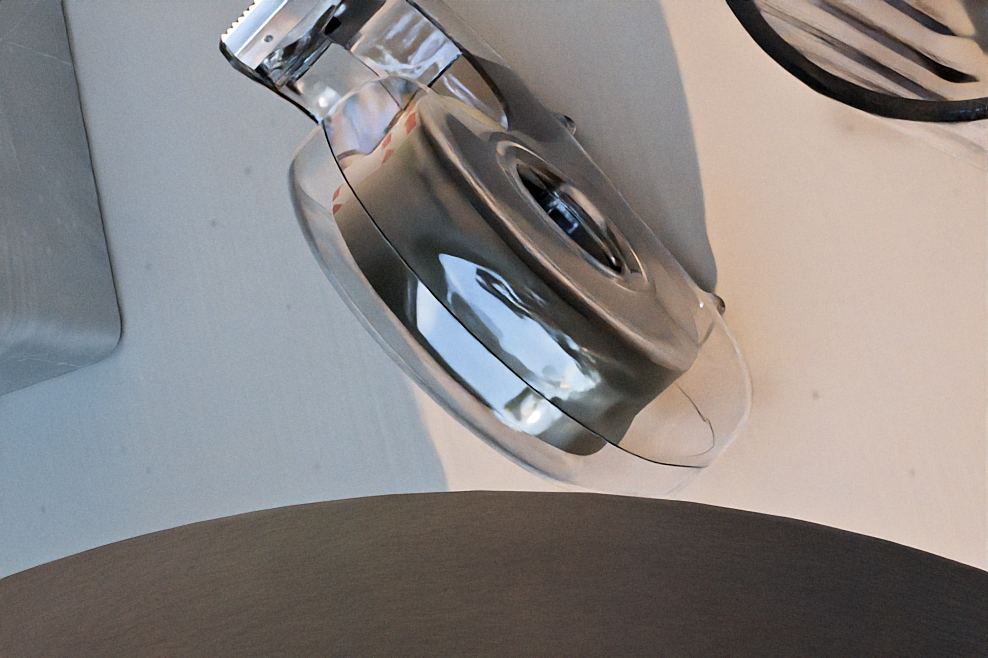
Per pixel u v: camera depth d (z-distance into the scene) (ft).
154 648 0.184
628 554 0.201
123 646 0.186
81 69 1.544
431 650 0.175
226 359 1.481
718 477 1.341
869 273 1.314
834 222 1.324
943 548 1.285
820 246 1.327
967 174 1.295
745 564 0.202
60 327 1.453
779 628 0.186
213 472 1.479
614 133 1.384
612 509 0.215
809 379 1.324
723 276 1.349
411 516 0.212
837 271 1.322
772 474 1.328
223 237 1.489
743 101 1.352
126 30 1.531
